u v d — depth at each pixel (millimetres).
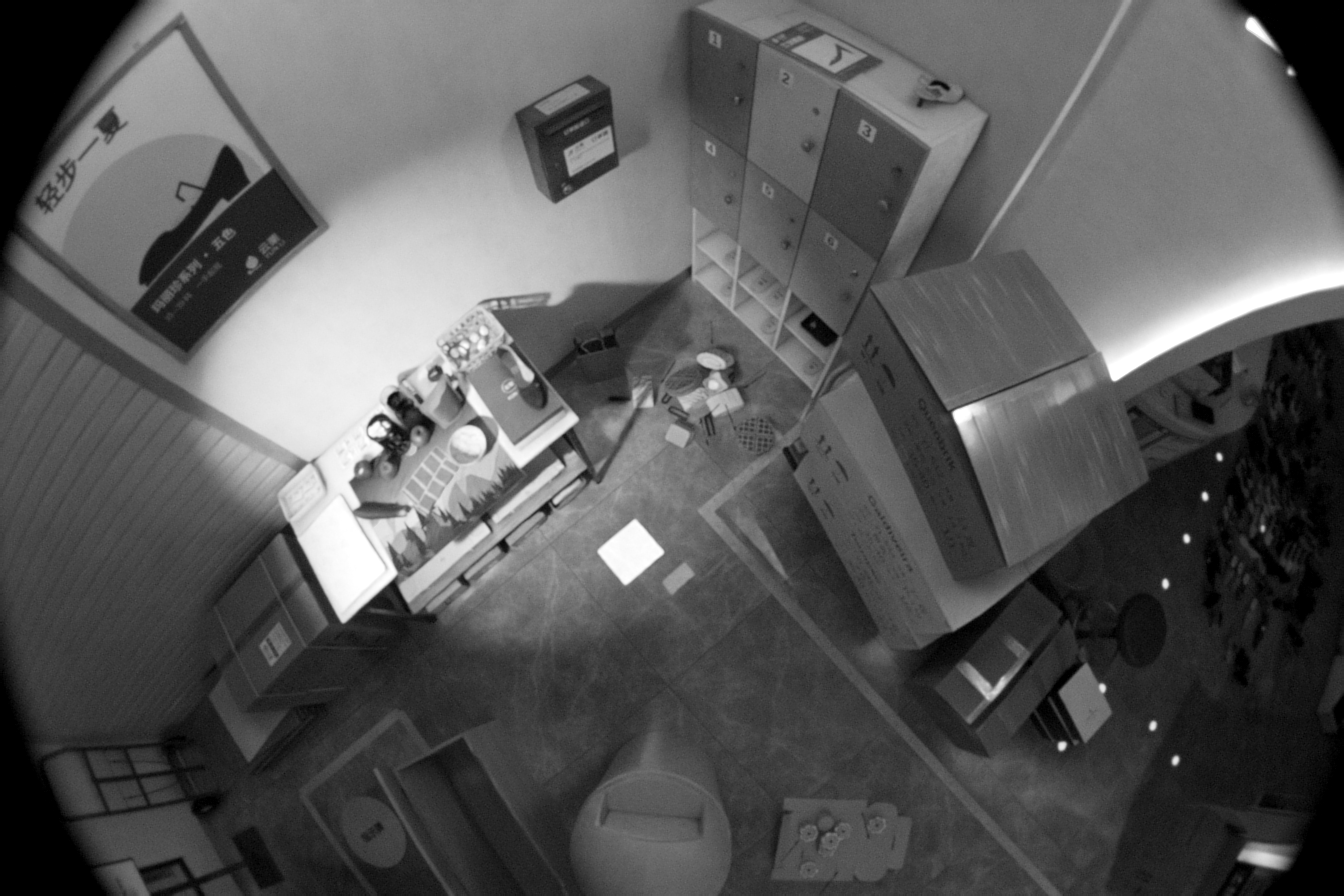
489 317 1808
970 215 1527
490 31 1030
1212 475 2510
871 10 1209
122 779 1352
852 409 1672
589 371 2514
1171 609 2281
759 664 2271
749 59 1329
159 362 974
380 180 1174
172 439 1151
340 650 1871
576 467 2270
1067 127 1086
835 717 2200
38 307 554
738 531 2438
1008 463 1249
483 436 1728
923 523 1569
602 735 2180
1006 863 1943
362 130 1017
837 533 2089
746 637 2305
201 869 1578
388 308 1549
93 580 1103
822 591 2360
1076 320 1385
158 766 1804
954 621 1485
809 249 1811
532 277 1964
